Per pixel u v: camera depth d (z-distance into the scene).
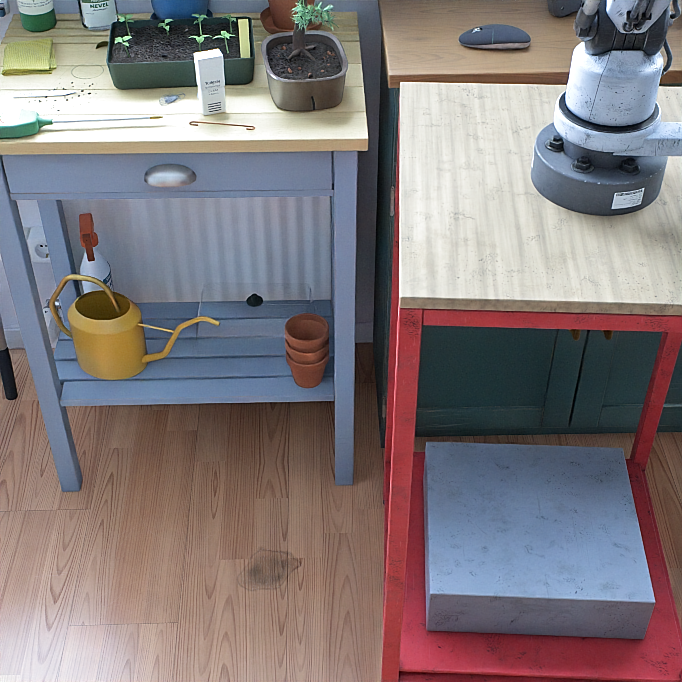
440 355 2.040
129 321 1.947
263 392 1.989
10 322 2.407
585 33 1.154
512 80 1.641
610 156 1.266
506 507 1.785
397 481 1.367
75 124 1.632
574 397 2.126
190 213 2.082
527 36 1.693
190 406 2.314
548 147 1.307
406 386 1.256
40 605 1.939
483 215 1.283
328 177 1.671
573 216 1.282
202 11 1.837
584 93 1.227
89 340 1.951
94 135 1.609
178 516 2.090
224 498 2.123
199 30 1.779
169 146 1.606
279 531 2.063
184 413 2.298
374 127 2.106
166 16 1.824
